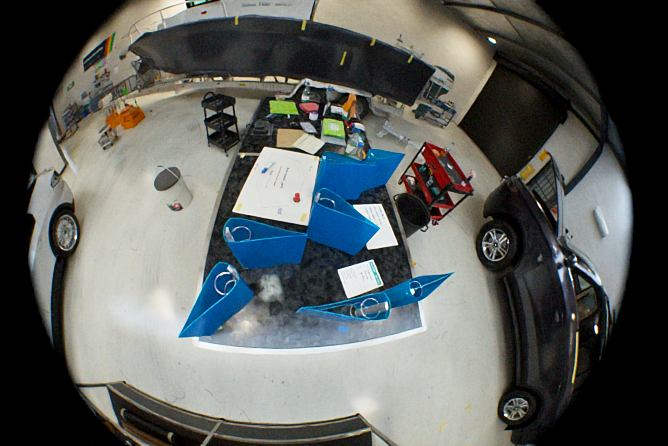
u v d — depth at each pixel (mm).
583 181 1388
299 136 1377
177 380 776
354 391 1128
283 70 2375
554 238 1037
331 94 3091
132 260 1154
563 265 844
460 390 1157
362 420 873
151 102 2772
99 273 867
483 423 757
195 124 2456
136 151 1843
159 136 2131
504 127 4284
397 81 2618
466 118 6130
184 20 977
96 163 1426
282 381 1078
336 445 616
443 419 934
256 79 4126
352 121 1761
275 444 550
